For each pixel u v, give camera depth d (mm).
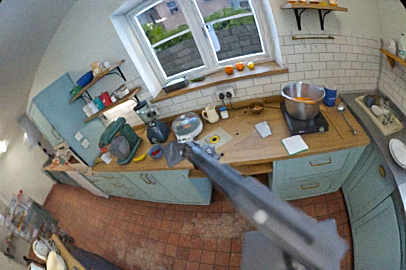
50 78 1271
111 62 1129
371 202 523
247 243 409
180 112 1467
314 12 558
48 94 998
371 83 704
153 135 1275
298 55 851
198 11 928
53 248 667
